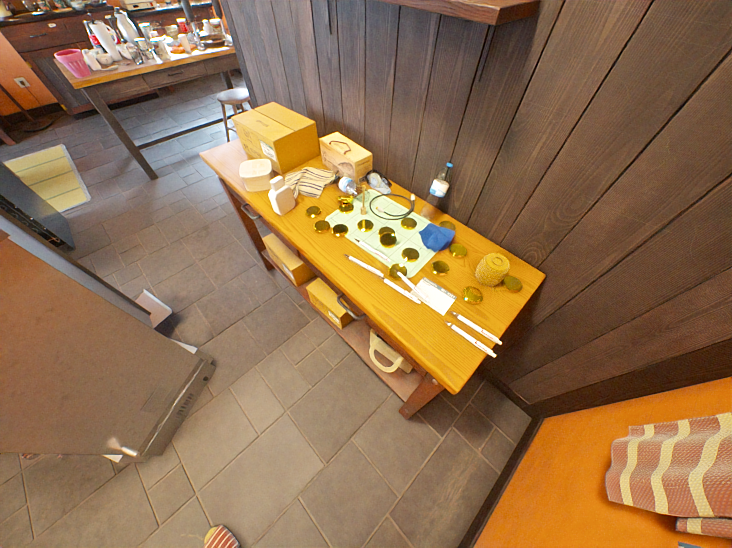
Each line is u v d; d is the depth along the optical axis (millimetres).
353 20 729
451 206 860
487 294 699
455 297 689
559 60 476
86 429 792
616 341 708
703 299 519
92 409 796
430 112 722
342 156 915
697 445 397
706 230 461
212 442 1154
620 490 472
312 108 1094
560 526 663
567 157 553
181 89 3457
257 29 1057
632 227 540
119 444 913
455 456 1143
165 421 1096
